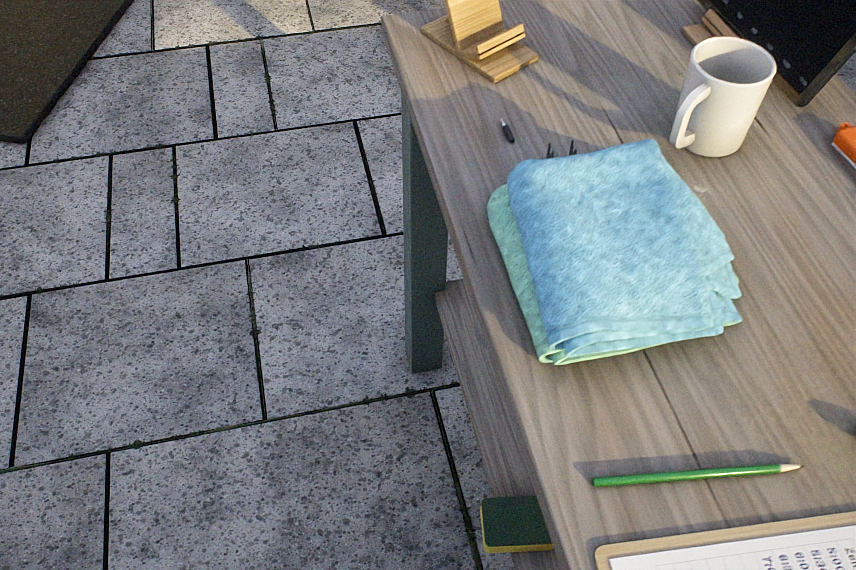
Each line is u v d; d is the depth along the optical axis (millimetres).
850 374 668
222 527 1319
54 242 1713
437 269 1285
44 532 1310
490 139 851
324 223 1757
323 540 1307
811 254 752
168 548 1296
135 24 2234
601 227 681
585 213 689
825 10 845
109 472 1405
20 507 1337
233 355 1534
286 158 1889
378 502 1349
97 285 1640
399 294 1633
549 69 930
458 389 1493
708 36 962
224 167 1868
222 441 1418
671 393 654
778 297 719
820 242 762
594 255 658
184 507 1340
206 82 2070
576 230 670
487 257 746
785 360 676
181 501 1346
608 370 668
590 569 562
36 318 1586
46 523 1320
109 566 1276
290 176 1850
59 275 1655
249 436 1425
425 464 1394
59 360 1523
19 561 1280
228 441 1418
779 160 835
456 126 864
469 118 873
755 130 865
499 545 1031
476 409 1190
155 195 1807
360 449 1411
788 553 567
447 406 1470
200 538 1307
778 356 678
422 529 1320
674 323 653
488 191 801
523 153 838
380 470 1386
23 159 1878
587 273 650
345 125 1967
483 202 791
